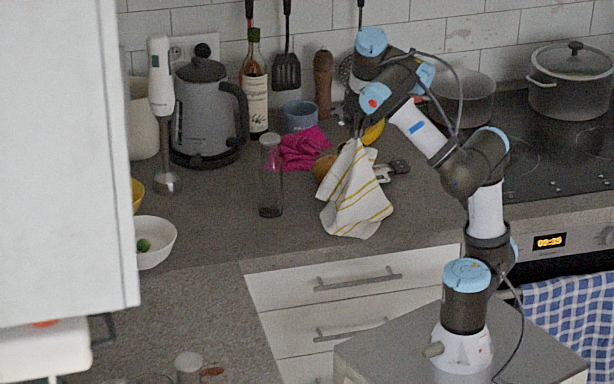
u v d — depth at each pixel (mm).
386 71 2335
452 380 2428
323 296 2765
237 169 2910
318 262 2651
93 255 1519
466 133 3047
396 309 2838
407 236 2675
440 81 3155
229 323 2417
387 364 2468
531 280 2894
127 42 2966
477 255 2444
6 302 1523
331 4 3048
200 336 2383
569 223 2769
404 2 3096
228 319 2428
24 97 1388
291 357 2836
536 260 2872
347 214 2649
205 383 2267
